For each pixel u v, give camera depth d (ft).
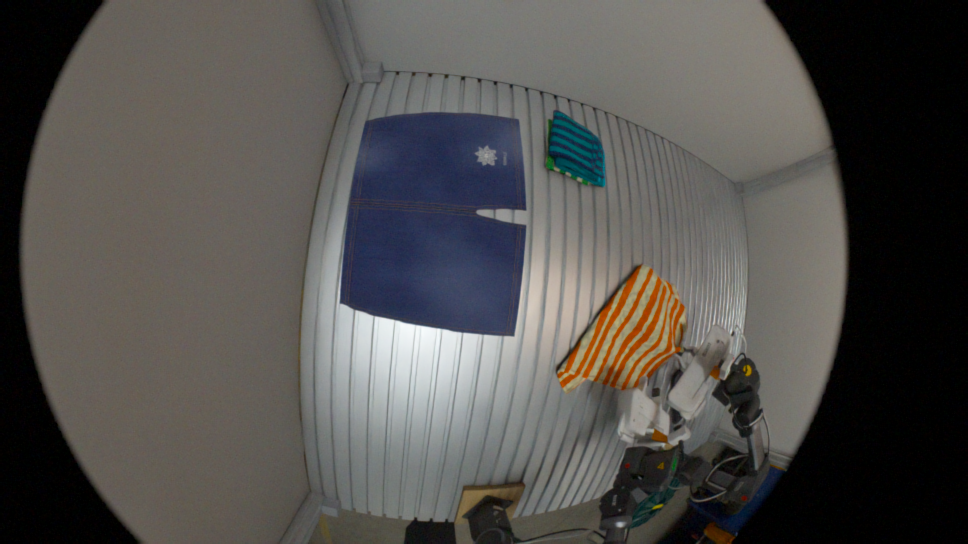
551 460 1.328
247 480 0.654
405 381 1.391
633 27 0.761
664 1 0.458
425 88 1.601
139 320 0.350
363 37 1.262
